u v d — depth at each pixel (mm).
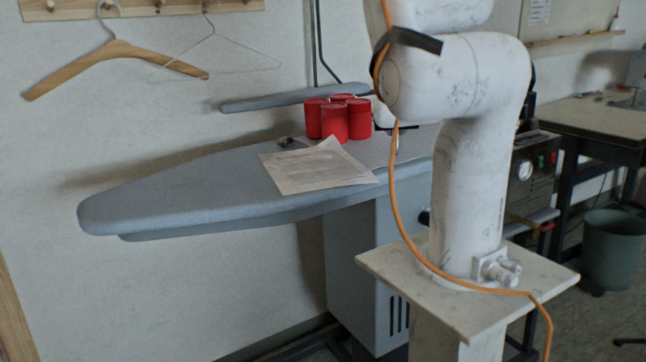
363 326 1344
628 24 2446
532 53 2074
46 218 1220
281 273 1703
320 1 1451
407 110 494
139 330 1465
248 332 1705
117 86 1213
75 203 1247
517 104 516
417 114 497
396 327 1329
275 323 1763
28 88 1111
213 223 906
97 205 909
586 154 1936
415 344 699
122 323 1426
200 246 1489
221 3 1271
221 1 1270
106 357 1433
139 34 1204
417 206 1217
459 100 496
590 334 1810
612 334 1806
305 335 1860
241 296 1638
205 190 960
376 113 861
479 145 528
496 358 679
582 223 2655
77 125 1191
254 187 964
